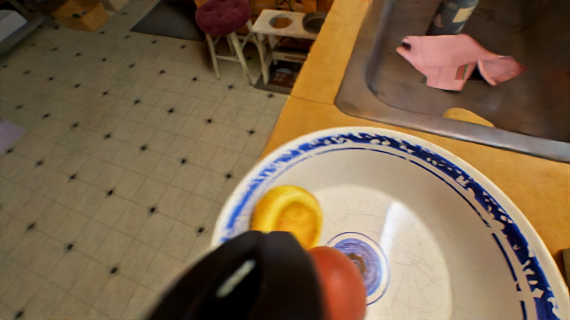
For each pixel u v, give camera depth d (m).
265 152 0.285
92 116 1.643
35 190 1.387
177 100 1.632
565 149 0.244
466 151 0.258
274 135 0.295
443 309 0.183
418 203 0.215
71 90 1.809
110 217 1.250
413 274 0.196
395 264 0.201
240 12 1.279
